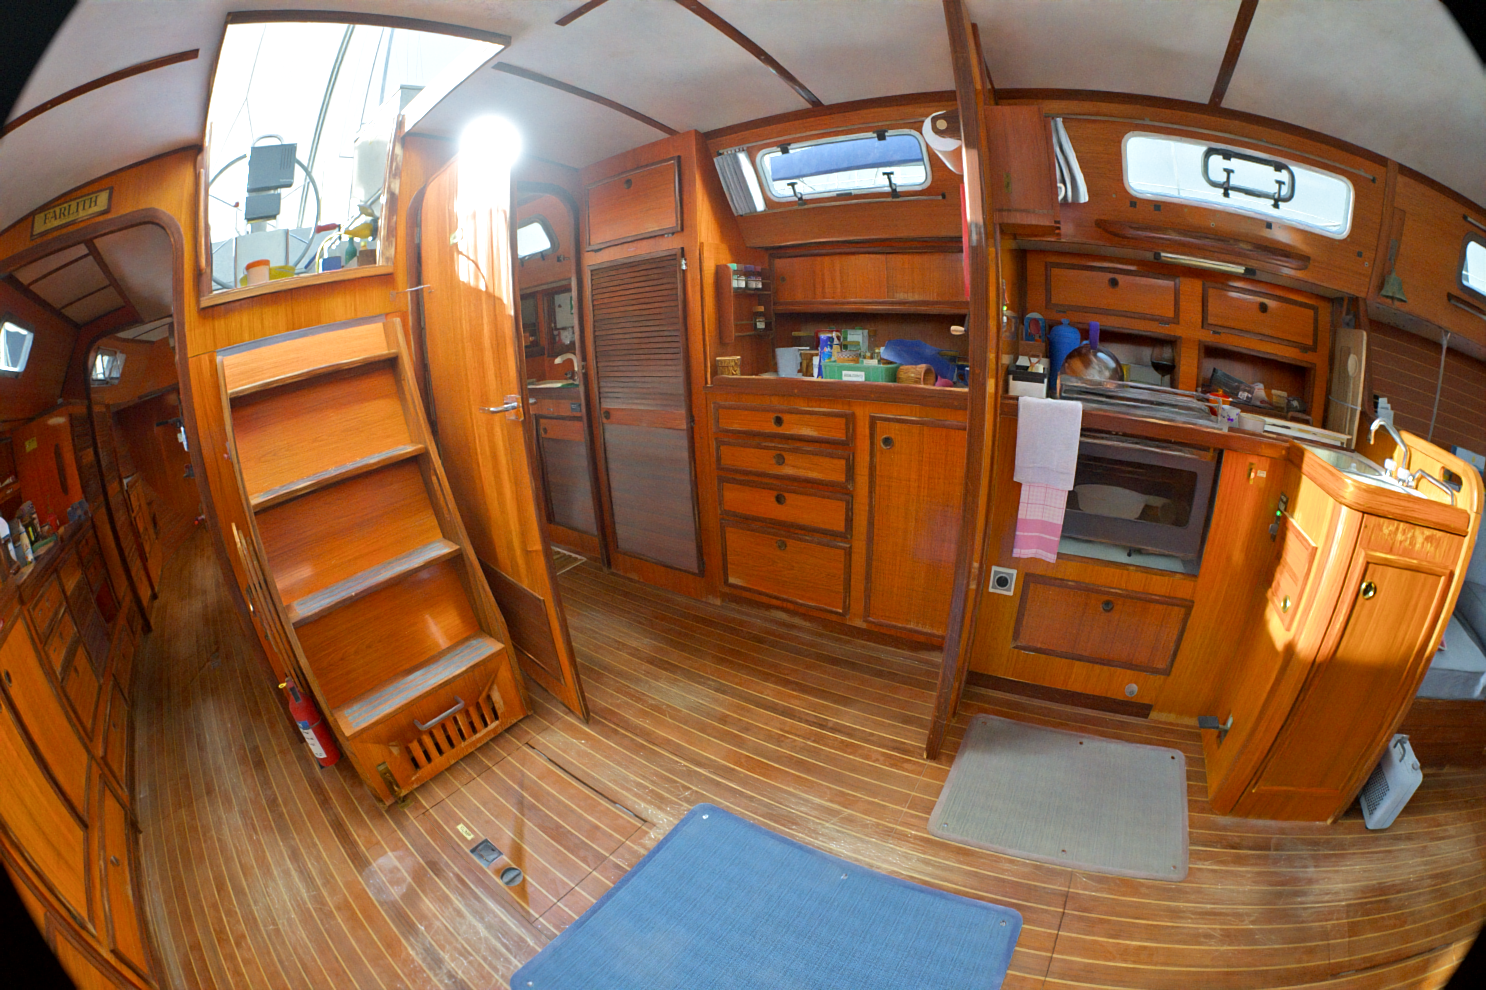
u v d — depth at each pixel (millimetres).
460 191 1192
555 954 775
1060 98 1064
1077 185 1172
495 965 717
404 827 1032
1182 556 1204
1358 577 583
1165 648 1229
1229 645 1115
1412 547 486
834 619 1918
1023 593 1439
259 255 1558
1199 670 1185
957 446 1493
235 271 1457
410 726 1163
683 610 2199
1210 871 729
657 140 1719
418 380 1574
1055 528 1288
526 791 1241
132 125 325
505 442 1311
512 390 1217
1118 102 975
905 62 1102
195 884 534
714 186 1786
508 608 1639
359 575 1207
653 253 1861
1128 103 960
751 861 1059
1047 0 682
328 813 994
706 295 1814
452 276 1317
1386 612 539
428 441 1365
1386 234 614
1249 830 778
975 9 796
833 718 1548
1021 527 1336
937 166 1438
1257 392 1469
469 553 1400
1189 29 563
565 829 1130
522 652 1664
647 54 1103
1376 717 554
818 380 1659
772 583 2002
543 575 1374
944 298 1801
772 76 1254
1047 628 1430
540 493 1281
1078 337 1615
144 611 1529
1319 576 684
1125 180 1146
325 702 949
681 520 2191
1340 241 776
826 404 1690
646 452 2173
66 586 628
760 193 1775
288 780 1055
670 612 2186
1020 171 937
